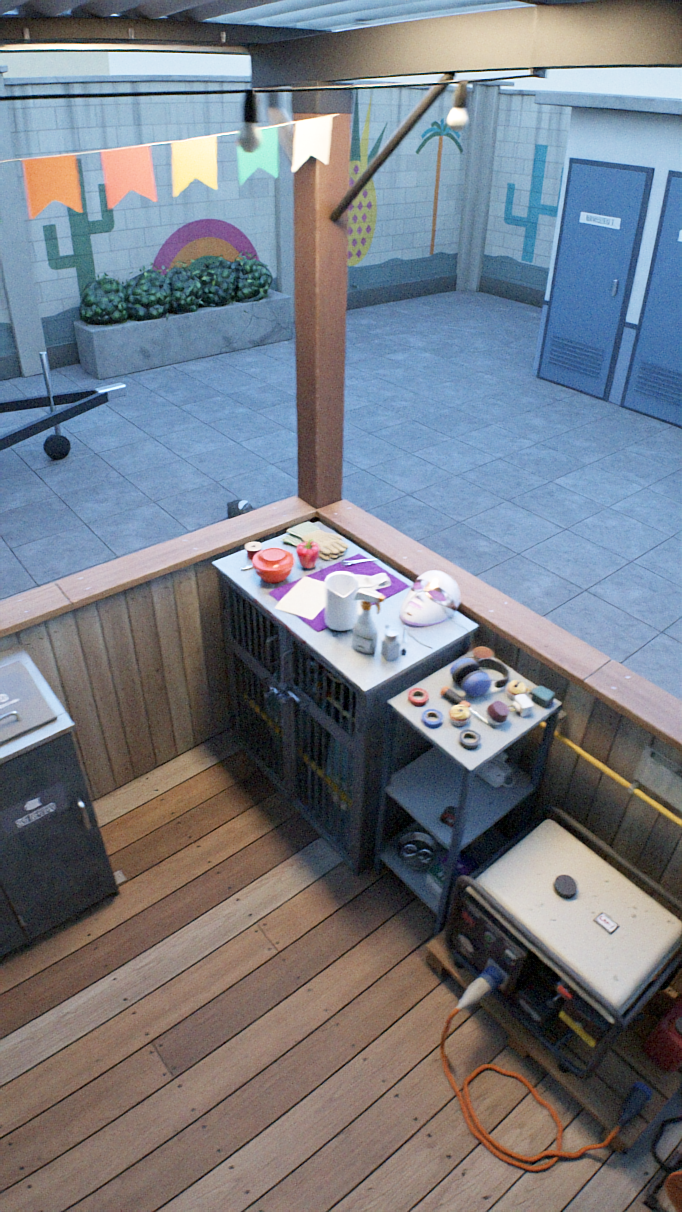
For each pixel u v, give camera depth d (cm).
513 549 462.5
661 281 604.9
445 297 1034.2
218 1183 181.3
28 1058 206.9
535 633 232.0
